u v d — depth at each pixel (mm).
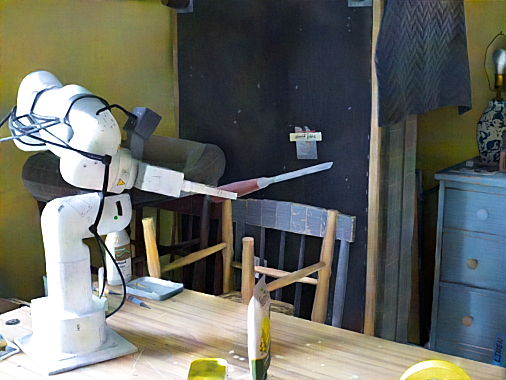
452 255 2380
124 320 1467
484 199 2280
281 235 2174
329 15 2139
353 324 2284
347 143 2182
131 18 2434
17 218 2149
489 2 2632
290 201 2343
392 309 2302
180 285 1644
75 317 1260
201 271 2227
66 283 1263
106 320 1466
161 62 2585
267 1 2261
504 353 2326
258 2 2281
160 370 1239
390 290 2268
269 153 2358
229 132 2442
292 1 2207
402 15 2058
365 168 2161
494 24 2637
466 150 2794
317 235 2080
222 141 2468
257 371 1136
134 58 2471
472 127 2763
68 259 1255
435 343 2477
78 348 1270
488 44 2665
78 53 2265
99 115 1134
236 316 1490
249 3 2301
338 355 1298
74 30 2238
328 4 2134
